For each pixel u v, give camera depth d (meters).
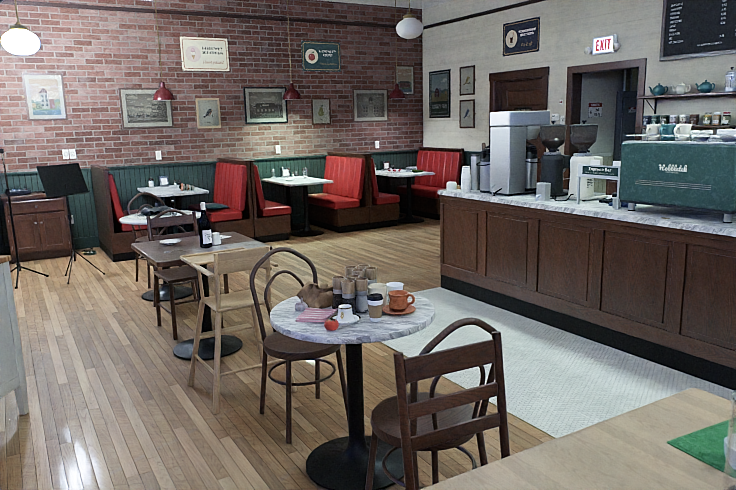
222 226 7.872
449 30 9.707
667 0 6.535
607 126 8.438
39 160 7.746
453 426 1.908
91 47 7.840
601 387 3.589
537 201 4.674
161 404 3.523
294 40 9.197
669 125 3.863
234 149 8.997
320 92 9.544
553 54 7.990
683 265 3.668
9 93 7.469
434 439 1.877
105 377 3.925
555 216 4.478
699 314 3.624
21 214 7.294
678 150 3.712
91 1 7.759
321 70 9.491
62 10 7.613
